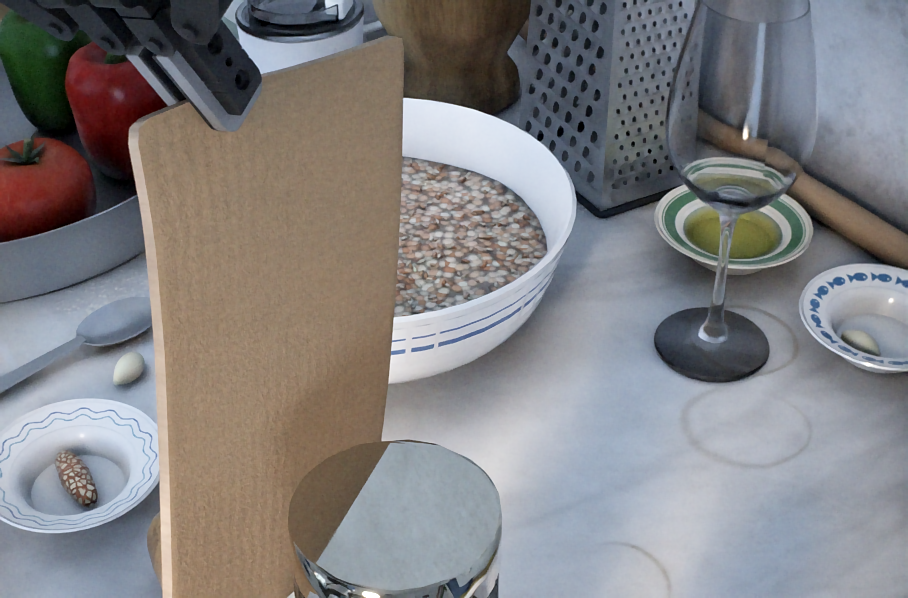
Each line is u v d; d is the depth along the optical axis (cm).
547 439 77.8
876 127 89.1
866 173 91.5
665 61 89.8
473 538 43.6
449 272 80.7
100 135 96.2
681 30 90.9
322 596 43.5
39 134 106.5
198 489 46.4
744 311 85.9
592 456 76.5
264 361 48.0
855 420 77.7
